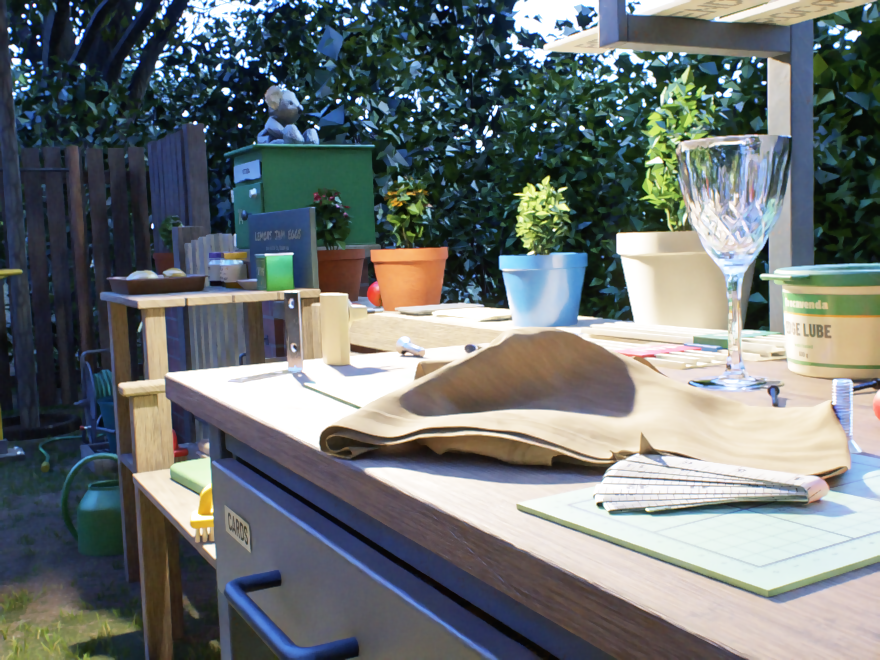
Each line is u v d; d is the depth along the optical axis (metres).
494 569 0.396
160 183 5.490
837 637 0.283
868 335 0.725
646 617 0.312
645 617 0.312
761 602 0.311
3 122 5.001
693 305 1.499
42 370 5.684
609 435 0.511
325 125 6.011
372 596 0.552
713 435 0.525
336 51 6.063
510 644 0.448
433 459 0.527
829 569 0.331
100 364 6.469
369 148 3.167
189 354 4.259
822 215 4.332
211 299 2.335
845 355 0.734
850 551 0.348
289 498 0.718
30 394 5.127
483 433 0.504
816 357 0.750
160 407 2.306
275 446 0.639
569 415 0.534
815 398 0.666
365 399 0.714
